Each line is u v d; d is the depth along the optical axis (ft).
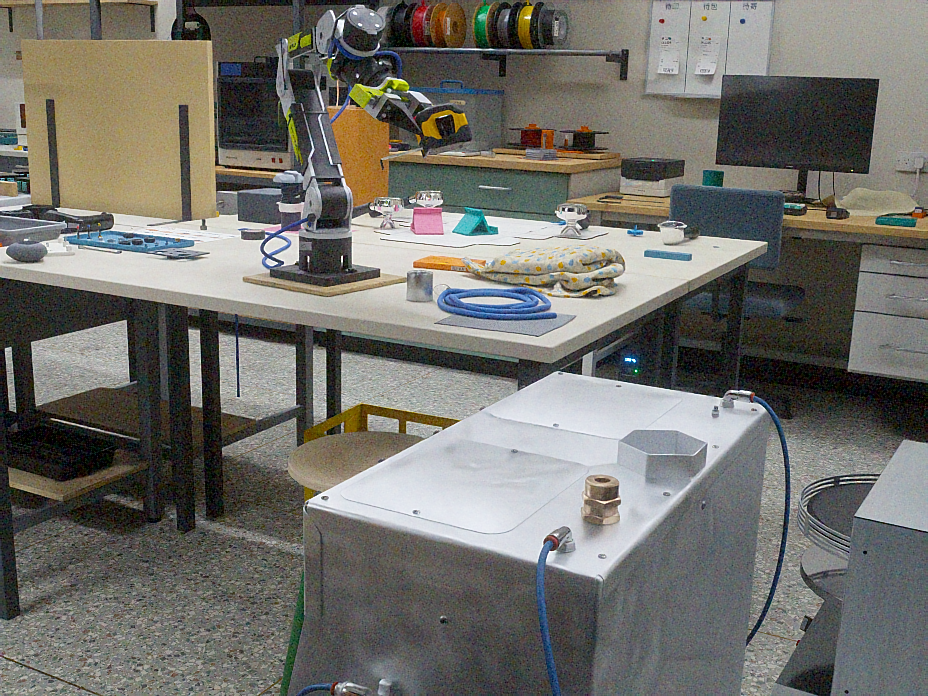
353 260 7.078
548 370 5.206
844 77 12.989
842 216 11.466
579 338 5.169
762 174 13.686
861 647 5.196
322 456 6.457
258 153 15.268
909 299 11.045
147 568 8.295
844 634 5.228
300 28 14.186
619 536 2.416
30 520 7.965
